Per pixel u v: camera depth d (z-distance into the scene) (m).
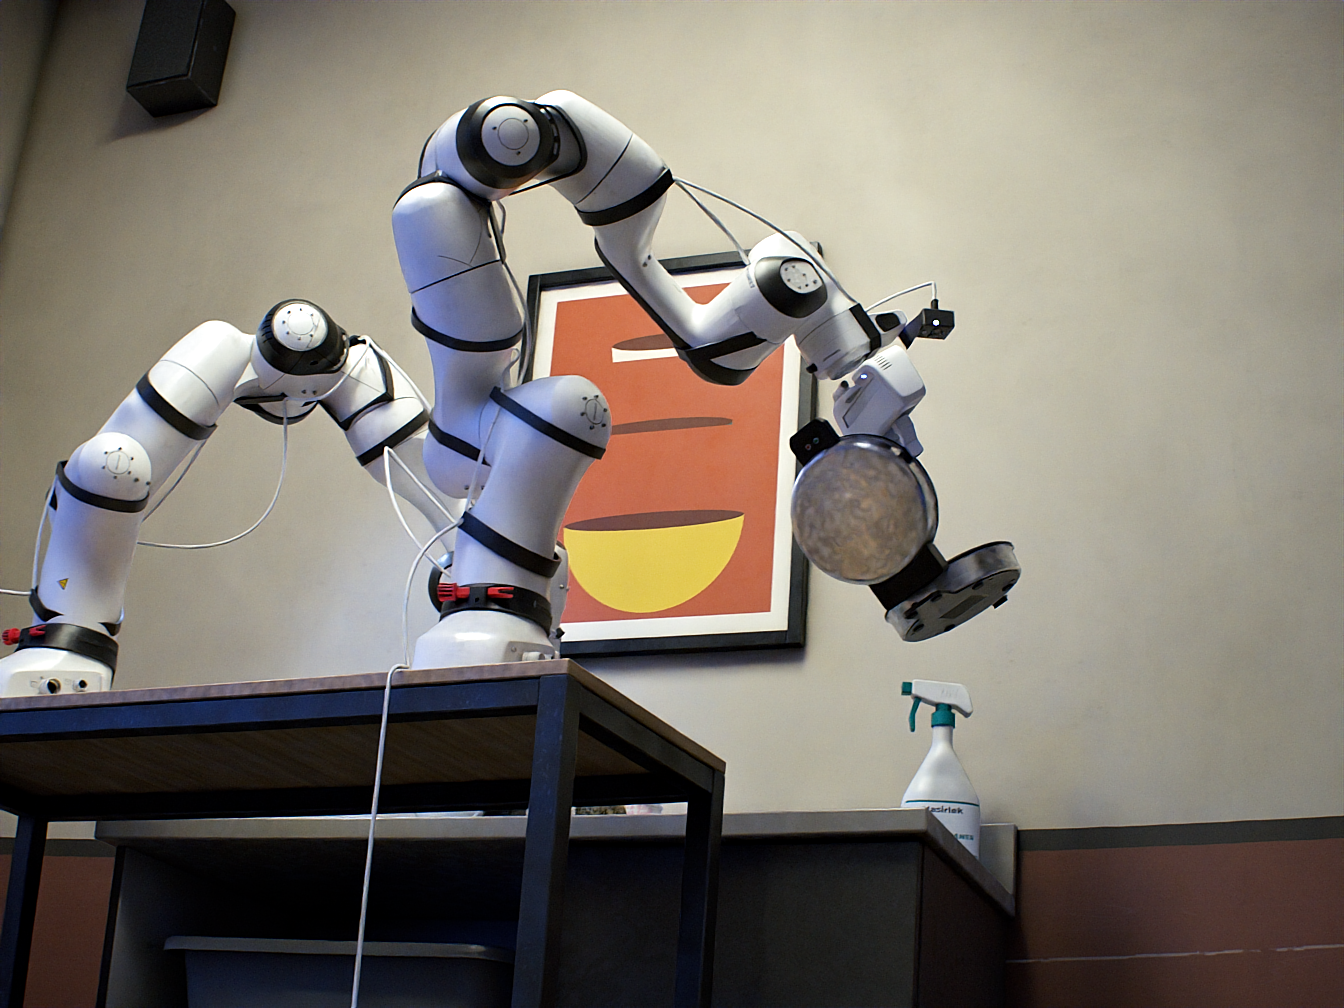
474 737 2.239
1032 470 3.030
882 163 3.320
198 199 3.815
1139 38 3.242
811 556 2.571
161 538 3.543
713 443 3.219
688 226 3.403
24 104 4.062
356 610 3.347
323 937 3.128
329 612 3.364
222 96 3.897
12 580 3.630
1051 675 2.902
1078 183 3.182
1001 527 3.013
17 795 2.660
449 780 2.425
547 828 1.945
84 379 3.747
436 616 3.290
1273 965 2.639
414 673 2.074
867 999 2.309
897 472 2.509
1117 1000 2.696
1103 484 2.982
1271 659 2.797
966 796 2.731
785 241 2.552
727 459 3.200
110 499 2.512
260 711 2.141
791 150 3.390
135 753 2.430
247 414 3.578
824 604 3.066
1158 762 2.800
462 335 2.305
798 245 2.467
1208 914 2.697
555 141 2.337
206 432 2.697
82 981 3.265
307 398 2.729
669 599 3.144
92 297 3.819
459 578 2.268
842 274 3.267
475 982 2.572
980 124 3.284
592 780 2.349
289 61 3.869
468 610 2.223
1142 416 3.000
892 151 3.322
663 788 2.308
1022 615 2.951
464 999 2.568
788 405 3.198
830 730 2.988
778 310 2.458
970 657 2.955
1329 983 2.603
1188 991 2.667
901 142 3.322
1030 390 3.079
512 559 2.255
